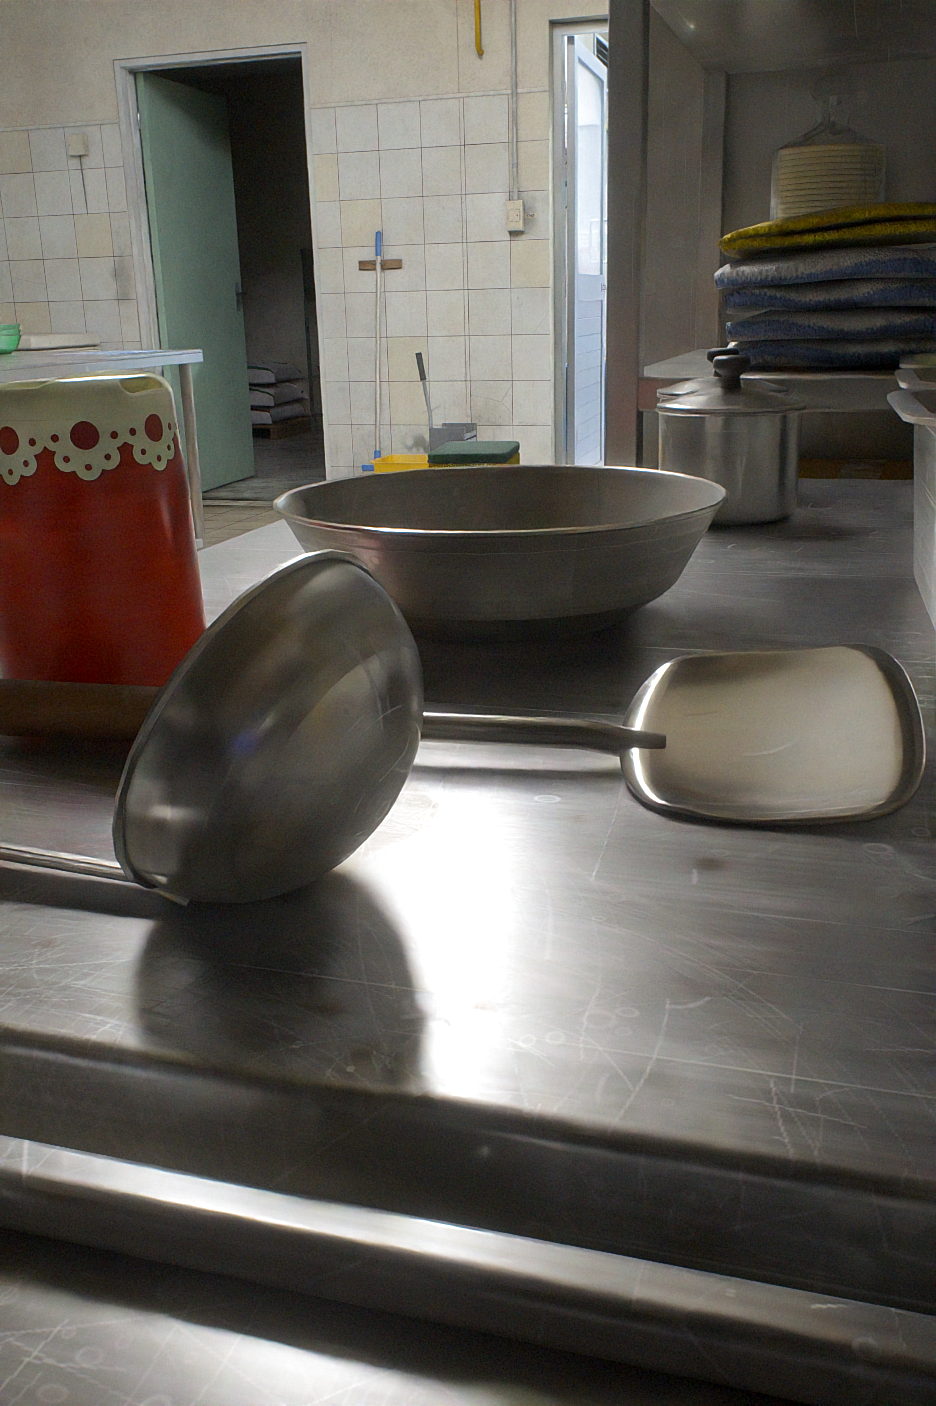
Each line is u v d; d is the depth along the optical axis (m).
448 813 0.380
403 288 5.776
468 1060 0.256
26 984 0.290
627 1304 0.202
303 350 9.944
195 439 4.212
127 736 0.438
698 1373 0.200
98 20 5.827
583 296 5.911
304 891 0.332
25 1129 0.276
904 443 1.706
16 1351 0.213
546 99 5.358
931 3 1.217
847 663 0.425
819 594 0.644
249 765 0.279
